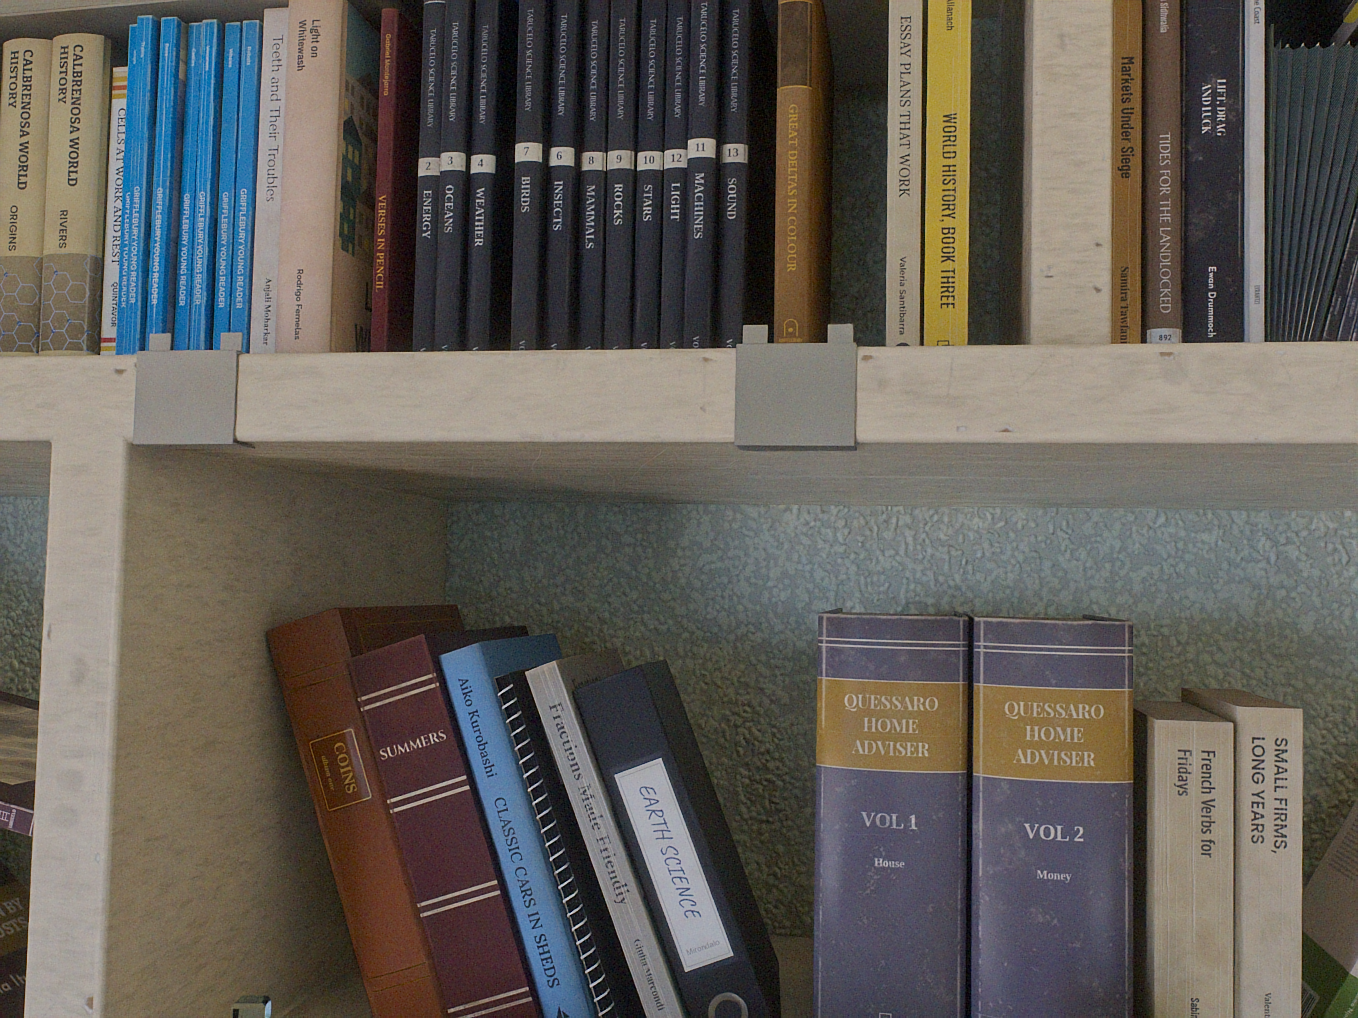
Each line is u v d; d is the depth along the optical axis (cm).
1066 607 100.9
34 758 84.2
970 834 74.3
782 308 76.2
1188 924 68.3
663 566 106.9
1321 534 97.9
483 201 81.3
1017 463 66.9
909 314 76.4
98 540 65.3
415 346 81.8
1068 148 73.4
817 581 104.5
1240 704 70.8
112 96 87.9
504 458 70.4
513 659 82.5
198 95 85.5
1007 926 69.9
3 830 116.4
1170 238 76.8
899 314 76.5
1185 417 56.2
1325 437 55.2
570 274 79.5
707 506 106.5
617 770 75.2
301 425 63.7
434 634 78.5
